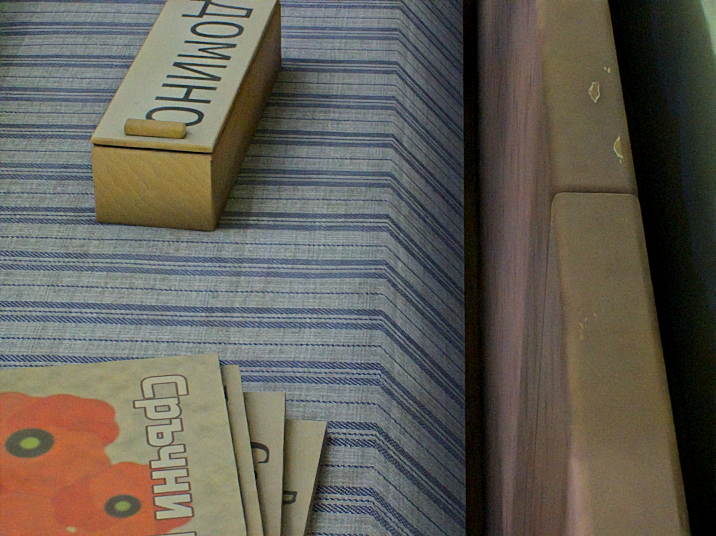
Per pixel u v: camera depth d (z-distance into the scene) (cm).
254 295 95.2
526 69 64.0
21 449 80.0
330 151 107.4
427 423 90.7
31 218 101.2
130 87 103.2
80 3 123.6
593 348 43.6
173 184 99.0
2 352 91.0
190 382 84.0
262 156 106.9
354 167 105.9
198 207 99.5
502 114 83.8
